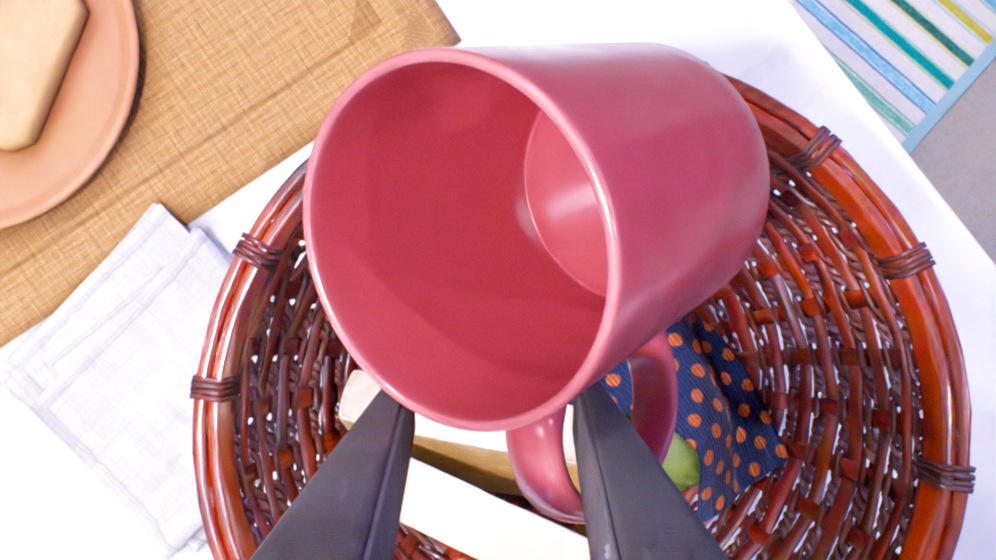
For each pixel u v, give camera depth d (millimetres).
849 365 390
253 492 365
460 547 383
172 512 466
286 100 476
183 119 478
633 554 139
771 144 335
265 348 374
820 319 402
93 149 468
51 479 481
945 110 1366
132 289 473
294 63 476
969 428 316
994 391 468
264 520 365
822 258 379
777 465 422
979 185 1367
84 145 469
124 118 465
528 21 475
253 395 368
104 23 469
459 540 383
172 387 471
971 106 1368
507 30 476
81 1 465
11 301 480
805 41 471
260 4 477
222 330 324
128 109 466
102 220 478
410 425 201
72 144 469
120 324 472
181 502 466
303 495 154
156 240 473
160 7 478
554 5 475
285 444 394
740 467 437
